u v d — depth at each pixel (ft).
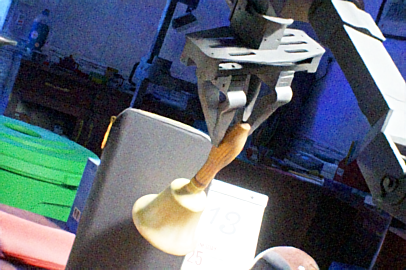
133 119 2.917
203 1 18.172
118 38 17.667
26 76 15.675
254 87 2.626
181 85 11.356
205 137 2.950
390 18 16.712
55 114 17.481
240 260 3.610
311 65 2.570
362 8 2.053
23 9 16.811
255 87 2.629
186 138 2.943
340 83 17.893
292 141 19.141
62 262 3.294
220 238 3.607
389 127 1.597
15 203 6.892
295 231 13.098
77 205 4.203
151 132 2.927
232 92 2.404
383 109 1.730
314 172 14.663
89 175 4.169
